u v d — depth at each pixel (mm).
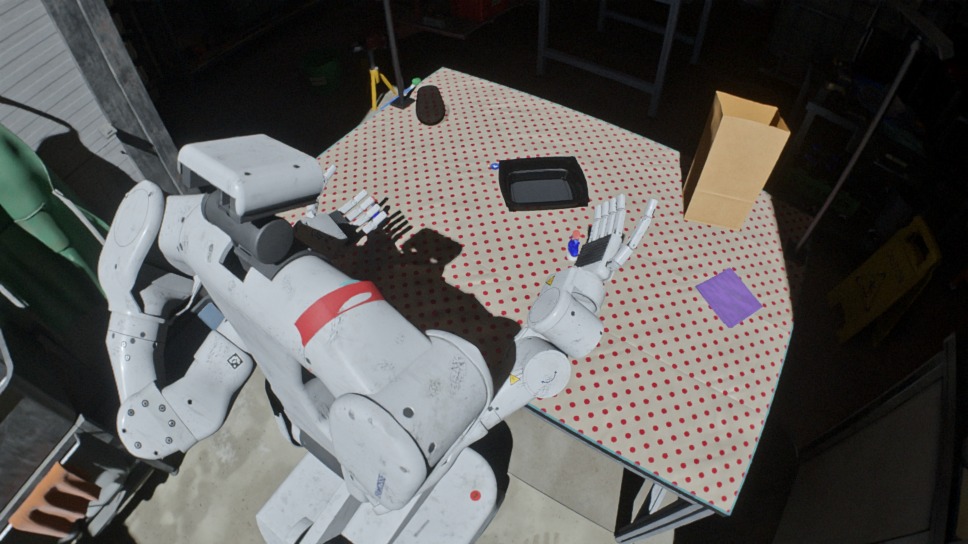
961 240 2132
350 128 2719
